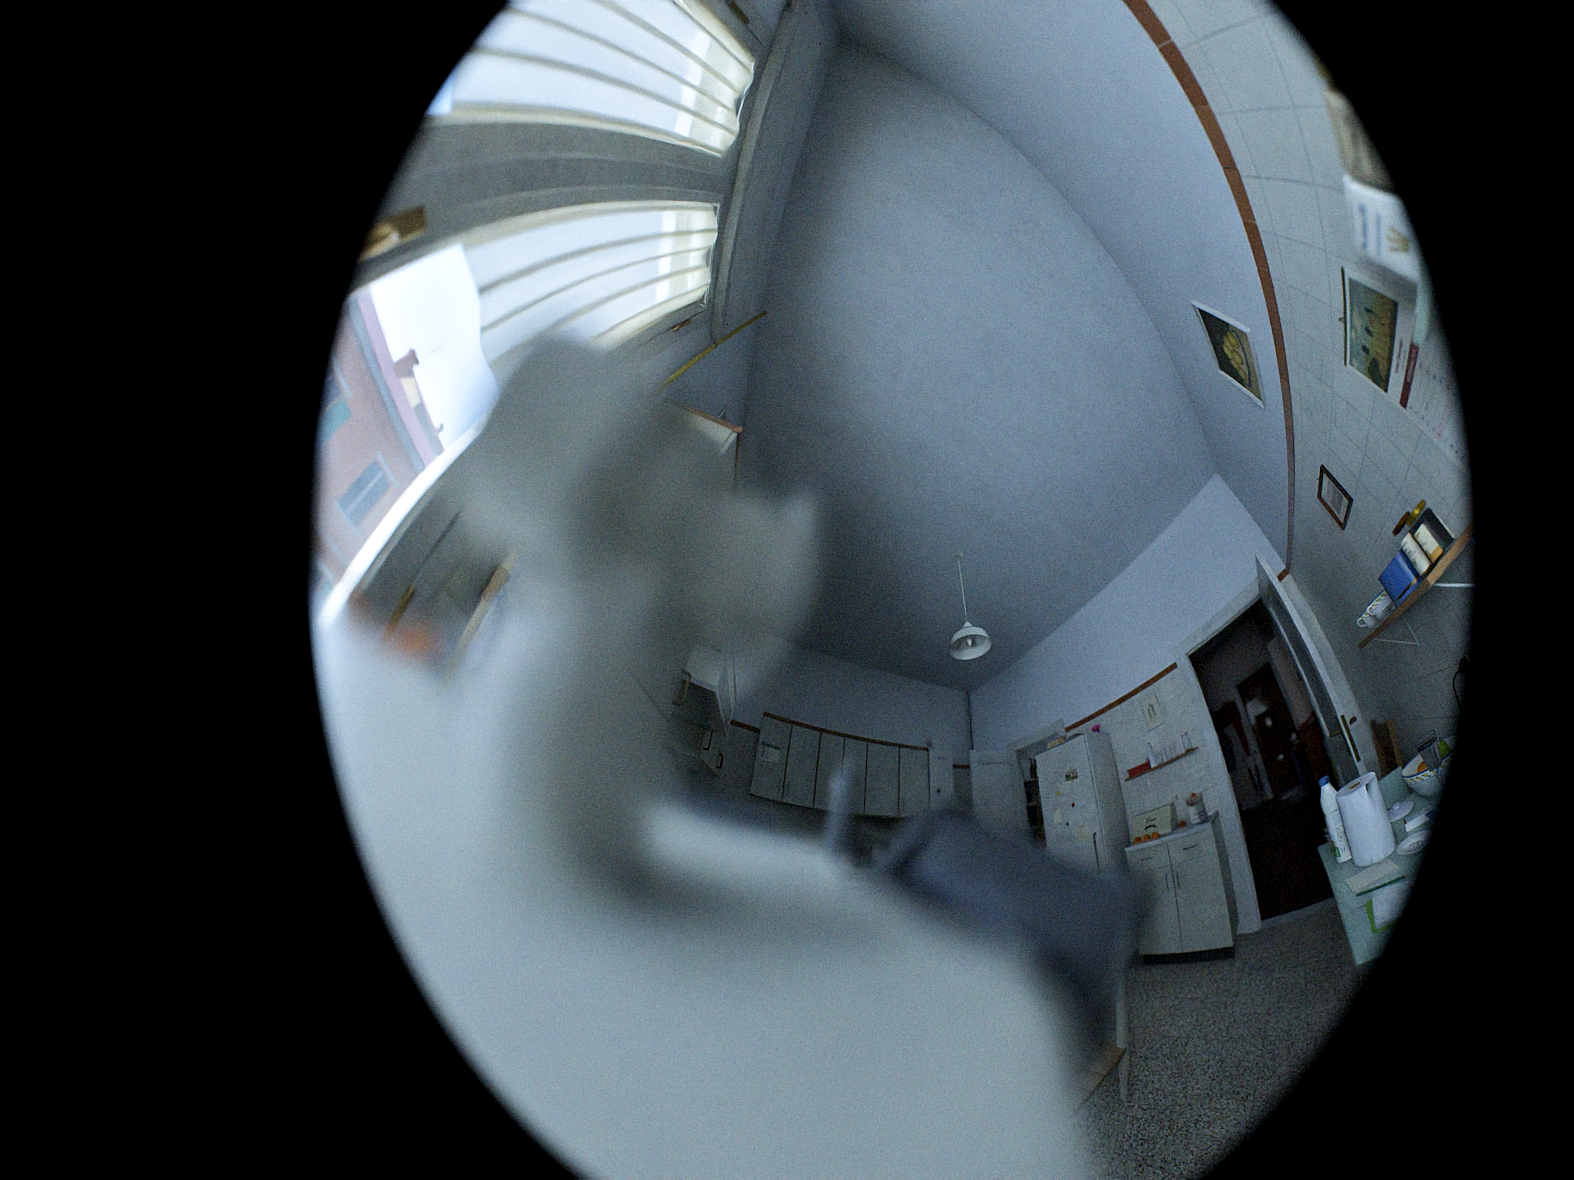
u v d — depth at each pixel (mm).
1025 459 1968
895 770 3174
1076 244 1059
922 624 3362
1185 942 764
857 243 1180
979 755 3265
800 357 1570
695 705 1118
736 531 71
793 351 1544
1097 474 1985
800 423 1852
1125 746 2142
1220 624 1562
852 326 1465
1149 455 1807
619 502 51
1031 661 3713
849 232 1142
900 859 146
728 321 971
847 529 2459
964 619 3286
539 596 347
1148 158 369
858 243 1180
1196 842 1040
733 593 69
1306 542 672
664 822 81
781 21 283
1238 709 3188
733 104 388
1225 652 3766
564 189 162
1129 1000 707
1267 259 242
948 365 1595
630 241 353
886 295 1355
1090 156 552
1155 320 1144
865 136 838
